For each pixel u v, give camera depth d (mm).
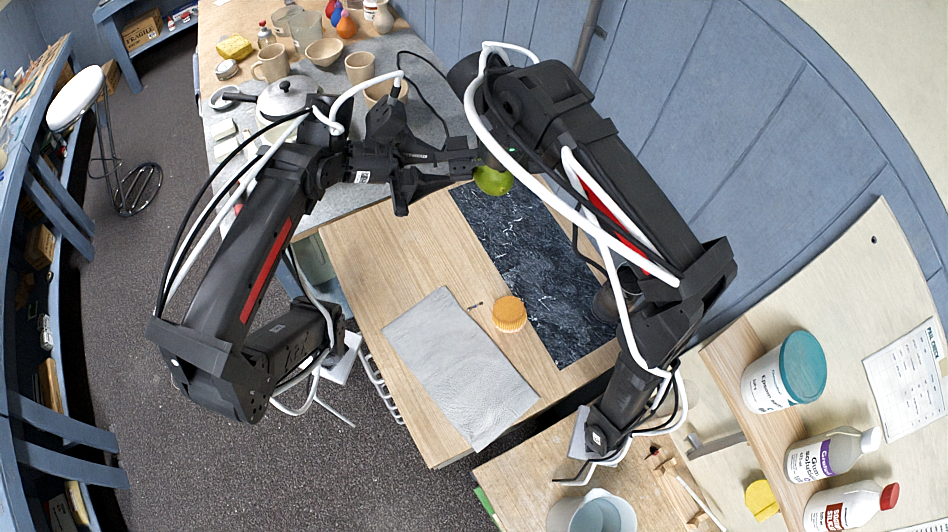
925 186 206
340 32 1164
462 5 916
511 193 922
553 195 262
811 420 443
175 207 1906
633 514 603
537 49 754
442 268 830
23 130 1020
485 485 778
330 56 1074
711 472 718
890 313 287
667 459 796
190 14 2326
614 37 569
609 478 792
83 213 1694
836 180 334
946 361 192
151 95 2333
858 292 333
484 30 886
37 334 1189
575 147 340
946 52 108
